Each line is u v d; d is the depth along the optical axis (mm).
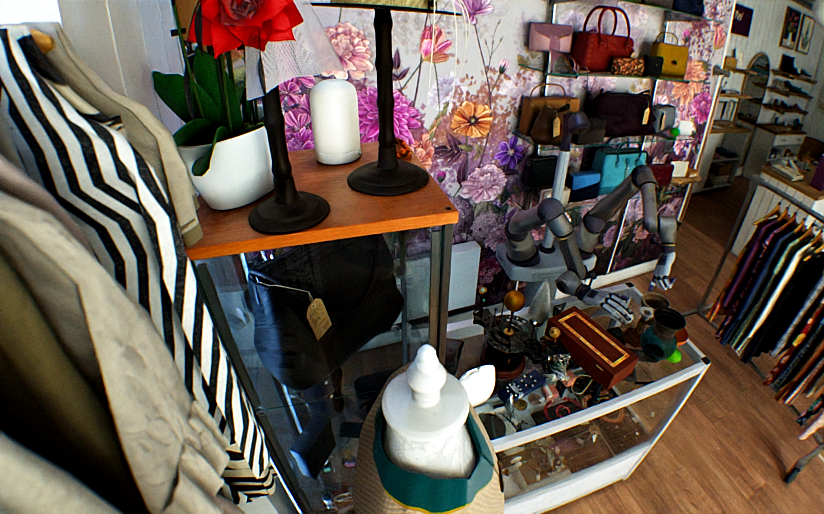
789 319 1870
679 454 1801
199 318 302
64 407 143
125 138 239
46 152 213
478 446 550
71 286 155
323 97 702
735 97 3943
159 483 168
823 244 1527
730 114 4218
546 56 1841
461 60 1744
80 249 152
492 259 2479
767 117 4718
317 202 608
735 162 4469
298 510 1146
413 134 1873
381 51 583
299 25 425
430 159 1974
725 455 1747
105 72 375
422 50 1665
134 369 172
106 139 228
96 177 236
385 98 624
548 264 1887
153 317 309
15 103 189
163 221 261
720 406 2015
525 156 2145
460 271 2320
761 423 1868
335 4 457
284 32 402
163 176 329
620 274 3031
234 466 497
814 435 1578
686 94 2283
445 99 1826
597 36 1661
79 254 151
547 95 1981
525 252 1839
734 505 1506
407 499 431
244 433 371
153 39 565
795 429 1784
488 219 2298
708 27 2045
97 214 248
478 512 467
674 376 1193
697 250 3436
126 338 170
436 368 426
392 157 682
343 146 758
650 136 2372
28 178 151
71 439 150
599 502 1647
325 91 699
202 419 231
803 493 1453
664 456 1805
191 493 185
